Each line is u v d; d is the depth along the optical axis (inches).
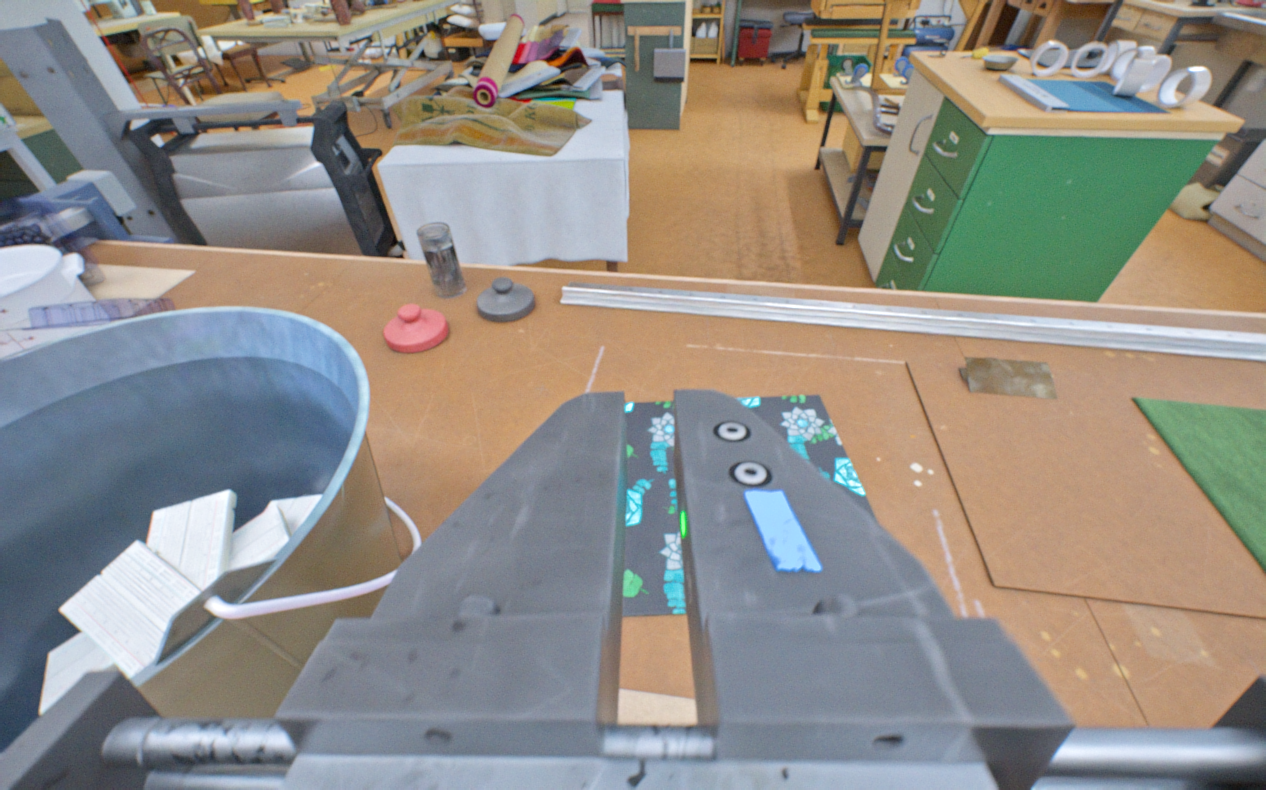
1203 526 19.42
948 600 17.76
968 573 18.45
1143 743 2.23
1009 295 71.37
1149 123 55.00
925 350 27.61
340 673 2.22
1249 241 102.97
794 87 202.48
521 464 4.01
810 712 1.98
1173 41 119.37
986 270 69.42
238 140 71.52
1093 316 29.45
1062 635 16.83
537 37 103.21
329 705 2.10
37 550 14.71
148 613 13.40
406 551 19.64
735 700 2.04
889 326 28.91
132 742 2.46
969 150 62.22
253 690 10.74
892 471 21.82
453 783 2.08
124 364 15.22
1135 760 2.20
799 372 26.57
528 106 77.42
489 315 30.19
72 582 15.44
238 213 72.25
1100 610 17.38
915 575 2.87
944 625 2.30
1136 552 18.73
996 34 212.52
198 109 67.28
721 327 29.57
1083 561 18.52
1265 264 98.99
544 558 3.11
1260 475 21.06
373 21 146.49
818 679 2.10
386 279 34.41
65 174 89.63
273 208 72.42
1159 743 2.23
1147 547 18.86
